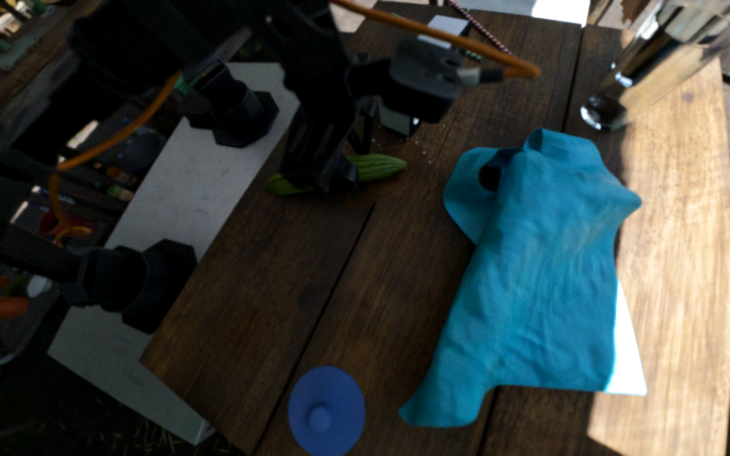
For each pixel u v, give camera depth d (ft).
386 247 0.889
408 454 0.657
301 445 0.677
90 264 1.184
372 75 0.518
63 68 0.403
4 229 0.529
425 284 0.820
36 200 2.975
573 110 0.979
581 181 0.697
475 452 0.635
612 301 0.702
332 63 0.478
